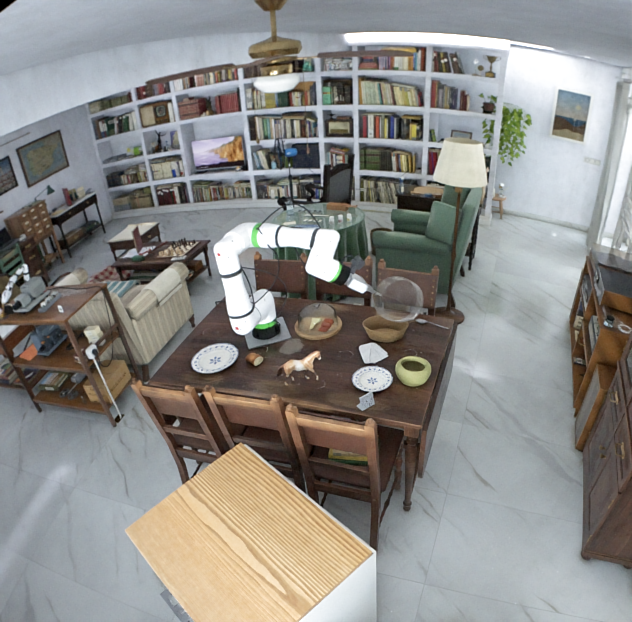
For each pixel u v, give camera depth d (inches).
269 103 176.22
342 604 68.05
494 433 120.92
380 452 92.19
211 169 215.16
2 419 128.65
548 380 134.53
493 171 184.81
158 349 134.98
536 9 43.28
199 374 89.54
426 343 94.63
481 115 162.92
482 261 181.85
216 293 166.60
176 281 131.00
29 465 115.58
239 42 87.34
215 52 81.58
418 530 103.60
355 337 95.79
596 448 100.64
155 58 65.83
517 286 169.34
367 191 210.24
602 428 98.14
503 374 135.42
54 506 106.83
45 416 128.03
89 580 94.68
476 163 104.59
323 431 75.96
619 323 100.83
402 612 92.40
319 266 74.14
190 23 50.36
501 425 122.70
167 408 83.51
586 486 103.50
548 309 159.76
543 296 165.63
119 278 173.44
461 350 141.98
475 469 113.75
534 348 144.09
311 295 151.31
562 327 152.77
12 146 147.62
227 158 208.43
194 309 160.07
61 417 127.27
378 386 86.07
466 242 137.45
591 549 94.51
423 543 101.68
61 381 126.14
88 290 100.66
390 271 101.77
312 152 197.05
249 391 85.94
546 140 182.17
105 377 117.45
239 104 178.07
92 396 119.17
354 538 66.23
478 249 189.57
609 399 95.48
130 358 122.31
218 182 222.93
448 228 132.77
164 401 81.64
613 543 90.86
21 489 110.26
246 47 91.13
